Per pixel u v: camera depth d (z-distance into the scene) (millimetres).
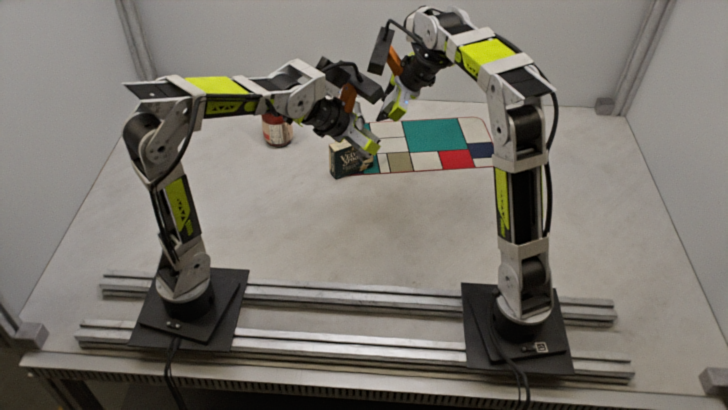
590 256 1223
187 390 1611
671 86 1333
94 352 1057
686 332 1092
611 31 1437
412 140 1495
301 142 1490
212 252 1226
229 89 839
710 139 1164
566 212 1315
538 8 1408
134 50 1532
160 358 1049
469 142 1490
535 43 1476
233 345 1022
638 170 1418
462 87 1587
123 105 1512
